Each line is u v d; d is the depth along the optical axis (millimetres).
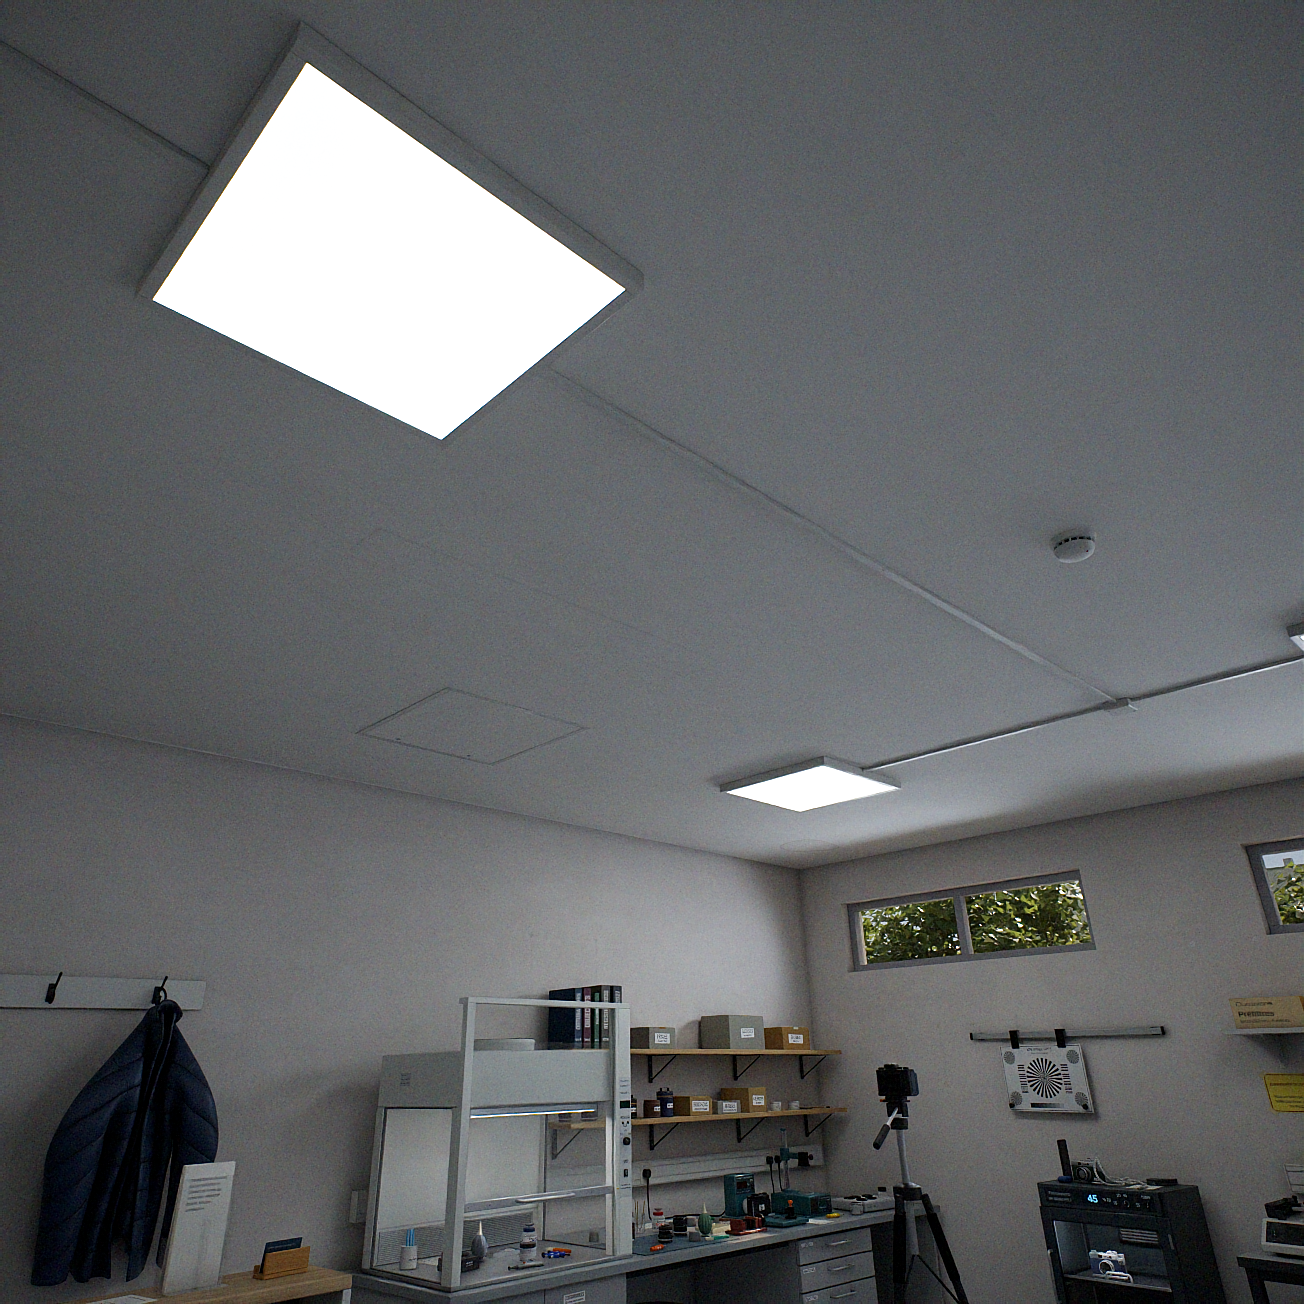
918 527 2341
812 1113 5292
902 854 5758
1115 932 4790
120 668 3046
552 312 1614
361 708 3415
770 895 5995
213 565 2452
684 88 1293
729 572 2534
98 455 2019
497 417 1921
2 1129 3040
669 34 1227
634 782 4351
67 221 1479
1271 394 1909
